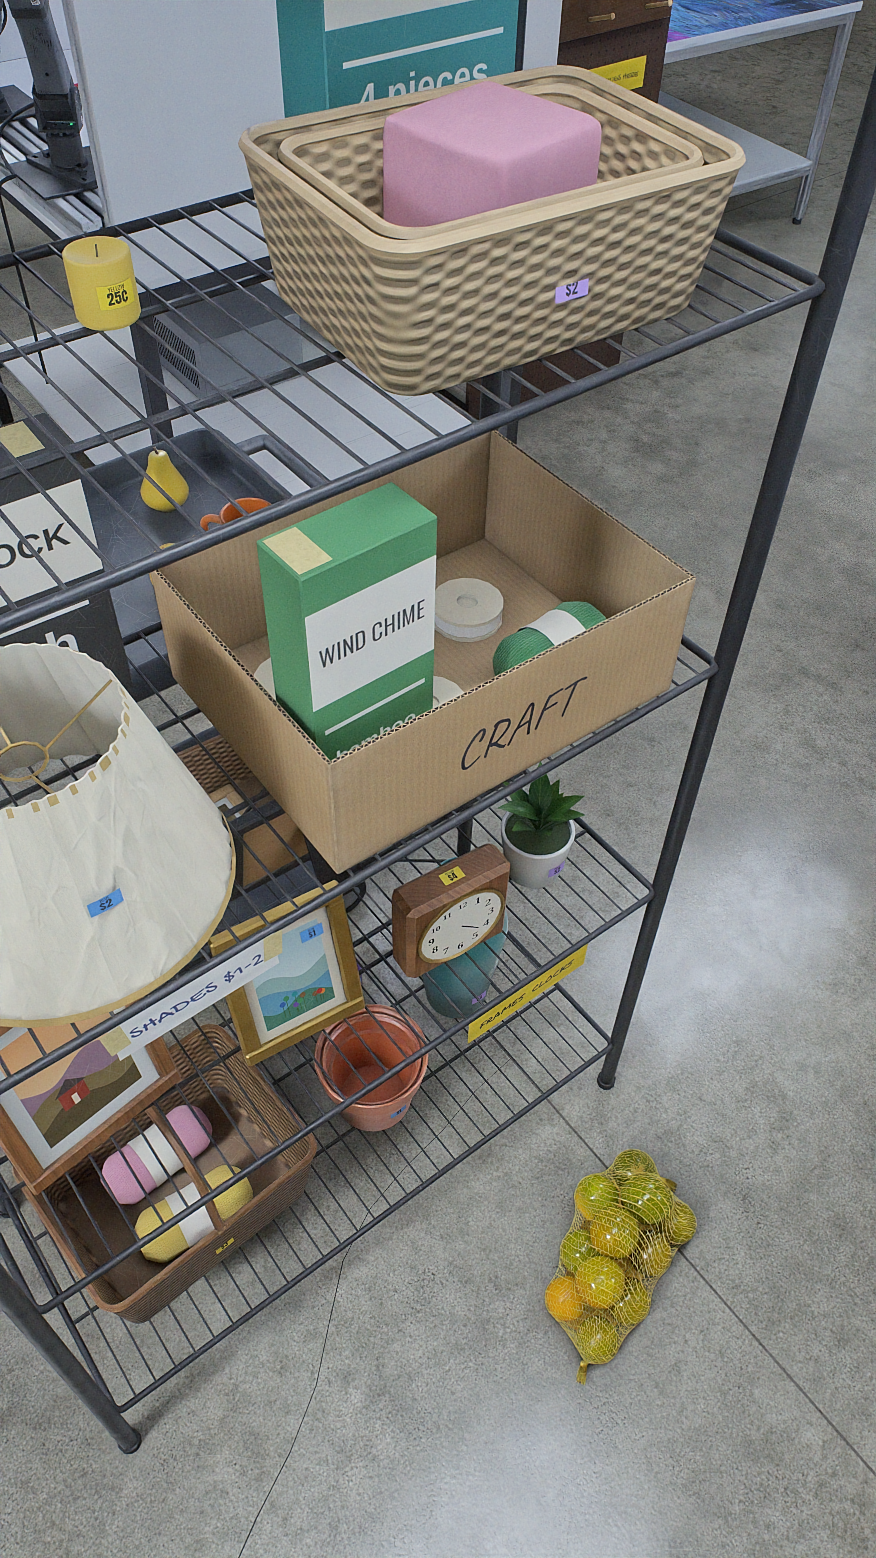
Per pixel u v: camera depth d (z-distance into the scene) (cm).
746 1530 155.7
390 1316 172.9
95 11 170.6
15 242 409.9
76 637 110.7
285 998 134.3
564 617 115.3
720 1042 204.4
